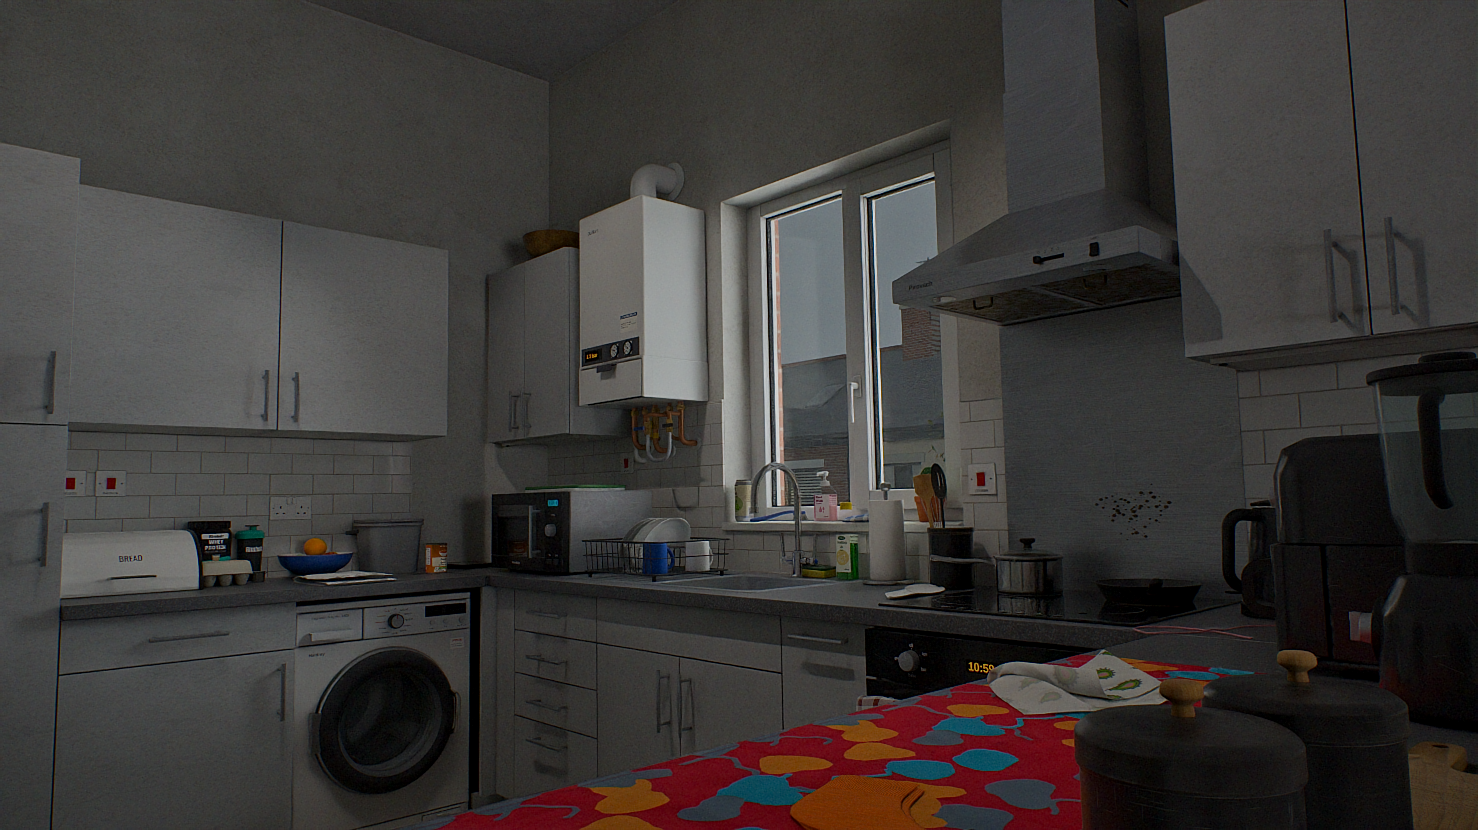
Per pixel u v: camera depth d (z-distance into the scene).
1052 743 0.907
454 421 3.953
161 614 2.677
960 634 1.917
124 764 2.590
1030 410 2.498
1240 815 0.398
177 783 2.671
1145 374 2.279
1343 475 1.201
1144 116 2.319
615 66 4.015
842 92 3.060
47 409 2.535
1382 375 1.007
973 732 0.954
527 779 3.164
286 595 2.870
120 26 3.231
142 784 2.614
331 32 3.727
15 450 2.481
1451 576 0.956
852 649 2.171
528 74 4.328
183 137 3.337
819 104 3.132
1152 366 2.267
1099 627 1.710
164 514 3.198
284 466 3.471
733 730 2.447
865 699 2.007
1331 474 1.211
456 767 3.282
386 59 3.874
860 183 3.119
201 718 2.725
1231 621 1.756
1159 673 1.251
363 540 3.500
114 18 3.221
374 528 3.457
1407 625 0.971
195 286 3.027
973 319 2.481
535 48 4.084
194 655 2.725
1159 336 2.259
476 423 4.021
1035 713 1.030
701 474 3.464
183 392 2.980
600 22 3.875
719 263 3.463
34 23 3.065
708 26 3.574
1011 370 2.545
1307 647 1.221
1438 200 1.606
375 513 3.686
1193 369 2.197
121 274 2.891
